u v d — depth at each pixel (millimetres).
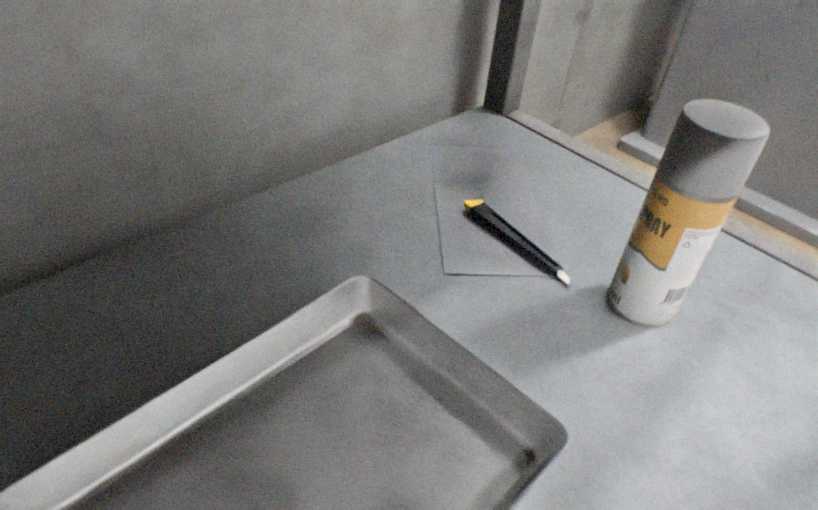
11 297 507
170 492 384
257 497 386
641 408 468
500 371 486
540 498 404
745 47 962
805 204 990
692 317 552
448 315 530
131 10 490
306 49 631
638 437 448
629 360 506
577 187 709
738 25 957
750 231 666
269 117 644
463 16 777
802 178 977
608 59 1123
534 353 504
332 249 587
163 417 406
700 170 434
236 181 659
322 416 436
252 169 666
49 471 358
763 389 493
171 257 560
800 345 535
